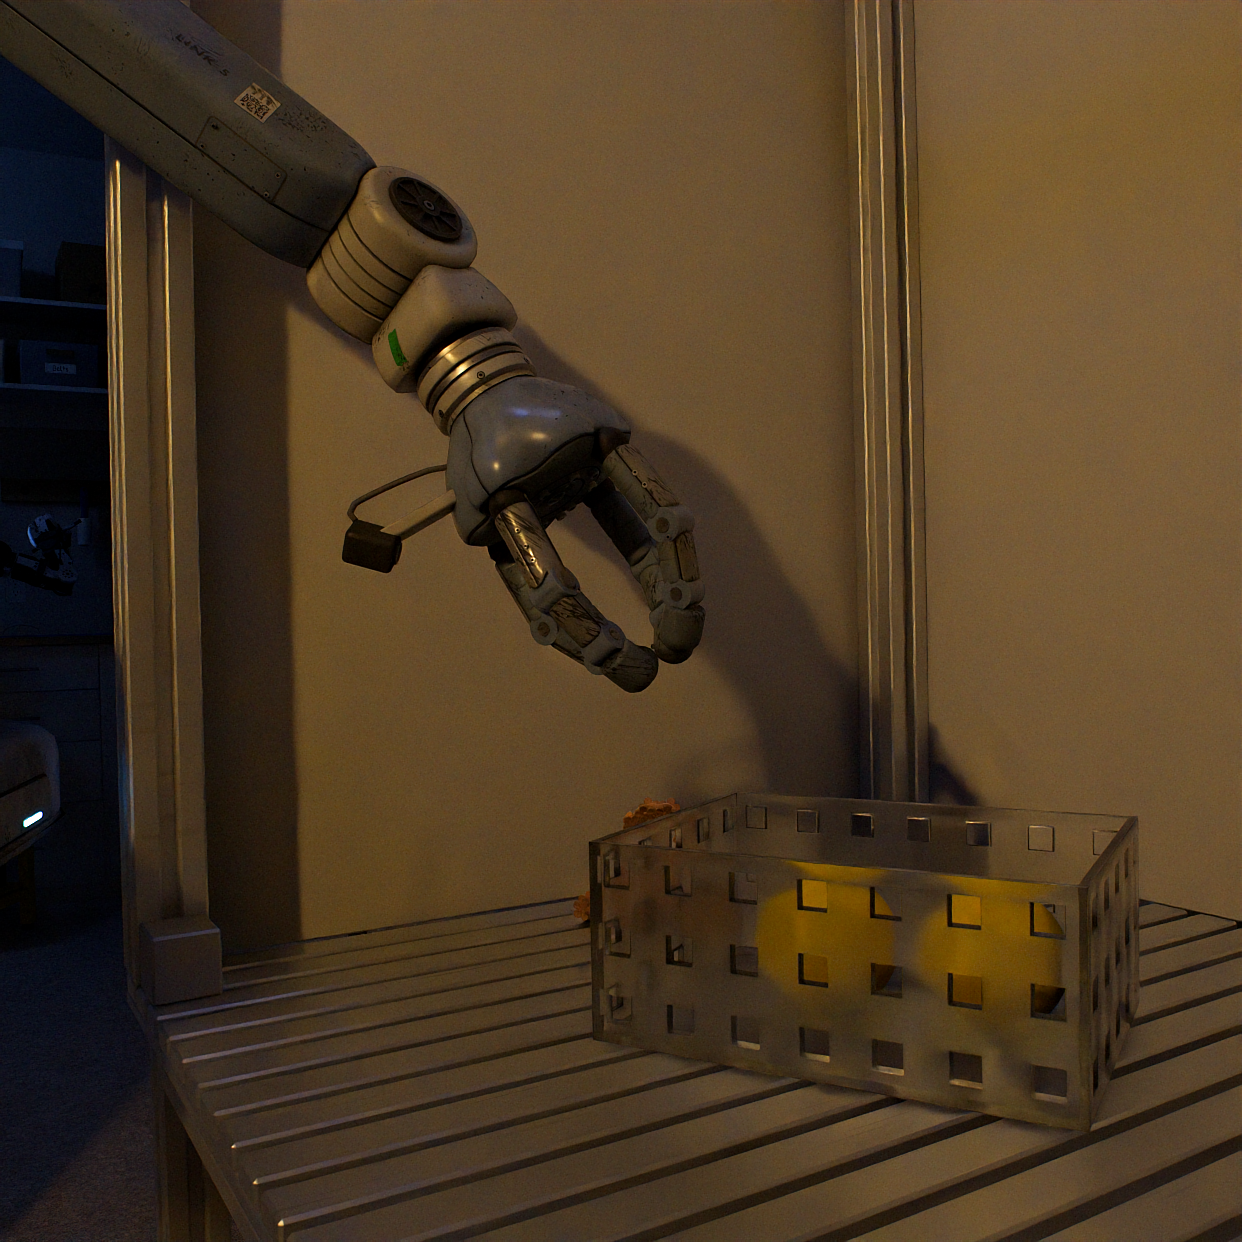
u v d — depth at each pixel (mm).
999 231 875
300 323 729
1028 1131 446
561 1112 483
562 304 823
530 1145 445
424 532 771
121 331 639
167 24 568
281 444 723
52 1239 1834
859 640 960
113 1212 1918
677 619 571
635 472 570
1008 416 873
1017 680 872
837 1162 428
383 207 590
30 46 561
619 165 847
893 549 929
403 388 618
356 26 747
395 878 761
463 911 786
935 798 946
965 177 902
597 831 838
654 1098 486
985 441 893
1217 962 660
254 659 715
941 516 933
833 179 950
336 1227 387
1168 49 752
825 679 946
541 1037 558
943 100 919
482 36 792
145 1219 1895
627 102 850
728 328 896
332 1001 615
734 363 899
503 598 800
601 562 840
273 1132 459
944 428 928
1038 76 840
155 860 648
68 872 4033
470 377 589
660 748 865
